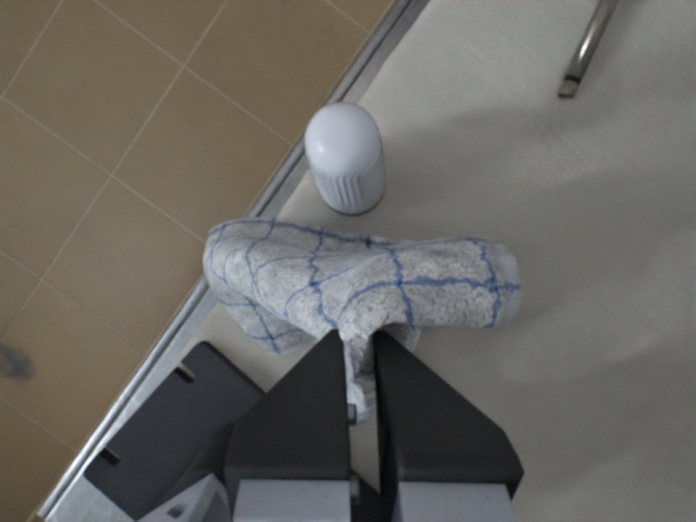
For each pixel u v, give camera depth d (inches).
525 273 11.89
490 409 12.23
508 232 11.86
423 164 11.74
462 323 5.89
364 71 11.69
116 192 45.04
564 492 12.30
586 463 12.23
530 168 11.69
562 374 12.08
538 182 11.69
